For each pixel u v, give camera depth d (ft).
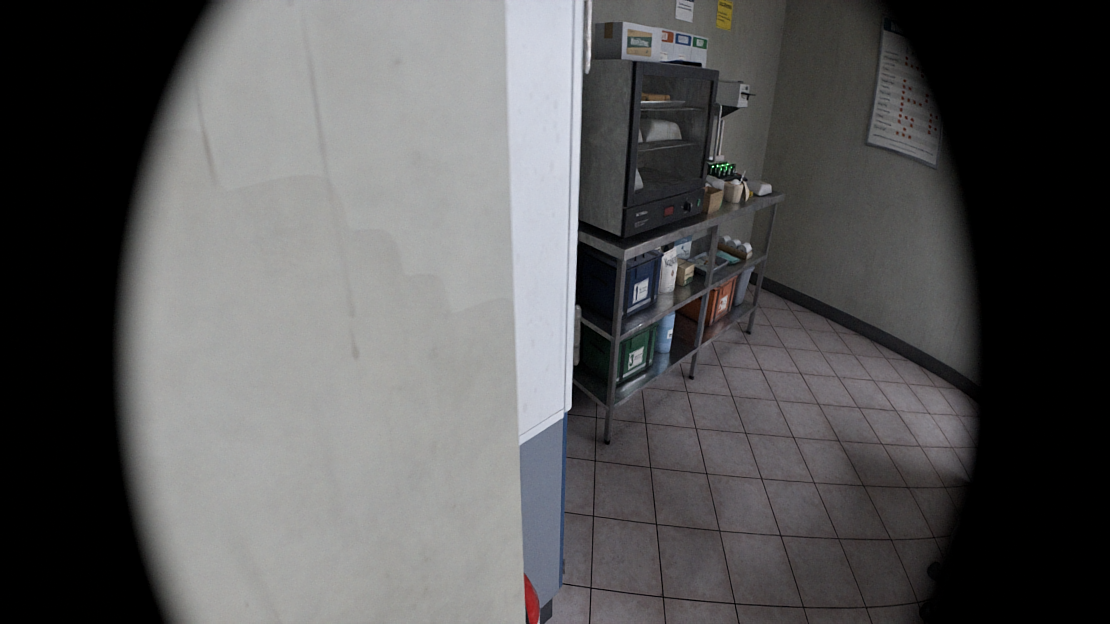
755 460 6.852
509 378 1.025
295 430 0.706
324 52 0.550
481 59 0.714
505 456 1.112
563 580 5.235
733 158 10.154
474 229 0.822
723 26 8.164
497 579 1.279
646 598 5.036
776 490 6.323
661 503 6.185
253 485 0.680
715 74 5.909
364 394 0.778
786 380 8.655
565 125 1.220
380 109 0.632
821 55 9.298
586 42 1.166
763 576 5.194
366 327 0.738
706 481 6.509
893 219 8.931
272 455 0.689
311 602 0.840
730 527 5.821
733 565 5.346
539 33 1.060
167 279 0.501
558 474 3.933
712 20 7.890
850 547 5.423
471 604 1.232
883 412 7.751
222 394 0.602
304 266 0.633
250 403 0.637
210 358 0.574
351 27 0.562
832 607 4.774
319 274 0.653
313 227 0.623
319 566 0.827
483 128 0.763
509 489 1.171
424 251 0.766
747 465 6.760
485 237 0.845
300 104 0.553
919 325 8.942
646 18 6.730
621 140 5.320
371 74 0.605
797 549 5.475
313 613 0.852
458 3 0.653
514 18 1.000
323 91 0.568
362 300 0.717
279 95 0.531
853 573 5.106
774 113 10.747
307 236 0.621
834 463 6.722
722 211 7.253
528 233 1.262
